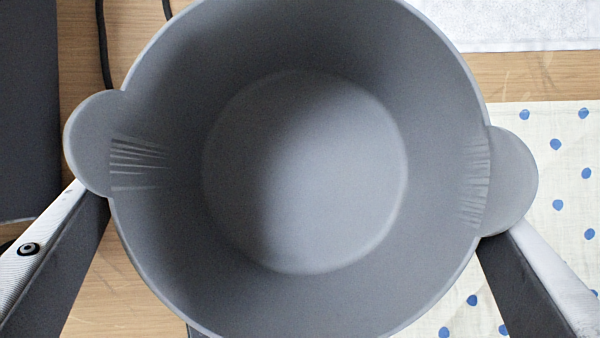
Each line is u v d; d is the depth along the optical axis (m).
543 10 0.418
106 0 0.395
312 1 0.119
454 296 0.410
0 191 0.296
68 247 0.092
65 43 0.392
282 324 0.121
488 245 0.106
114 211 0.106
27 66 0.335
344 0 0.115
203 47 0.126
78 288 0.098
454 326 0.409
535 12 0.417
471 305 0.411
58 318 0.089
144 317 0.392
